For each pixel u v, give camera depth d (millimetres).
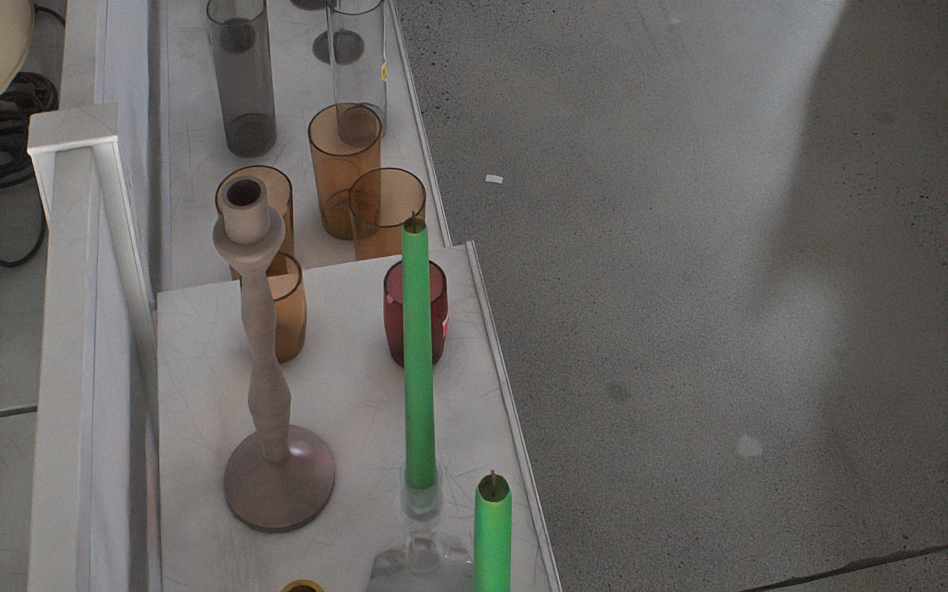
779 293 2976
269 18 1580
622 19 3708
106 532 853
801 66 3565
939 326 2908
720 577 2467
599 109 3428
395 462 996
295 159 1401
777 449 2674
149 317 1110
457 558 939
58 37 1556
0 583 1042
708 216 3150
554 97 3461
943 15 3745
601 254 3059
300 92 1480
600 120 3396
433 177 1377
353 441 1010
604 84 3501
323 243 1313
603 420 2724
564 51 3601
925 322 2916
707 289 2983
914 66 3572
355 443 1008
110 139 994
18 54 1106
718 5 3761
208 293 1115
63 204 949
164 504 966
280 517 948
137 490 1031
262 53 1531
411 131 1433
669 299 2961
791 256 3058
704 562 2490
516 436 1011
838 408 2747
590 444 2682
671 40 3640
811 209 3170
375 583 924
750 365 2828
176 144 1418
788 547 2512
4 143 1391
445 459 999
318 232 1324
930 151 3324
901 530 2537
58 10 1595
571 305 2947
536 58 3578
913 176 3257
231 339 1080
